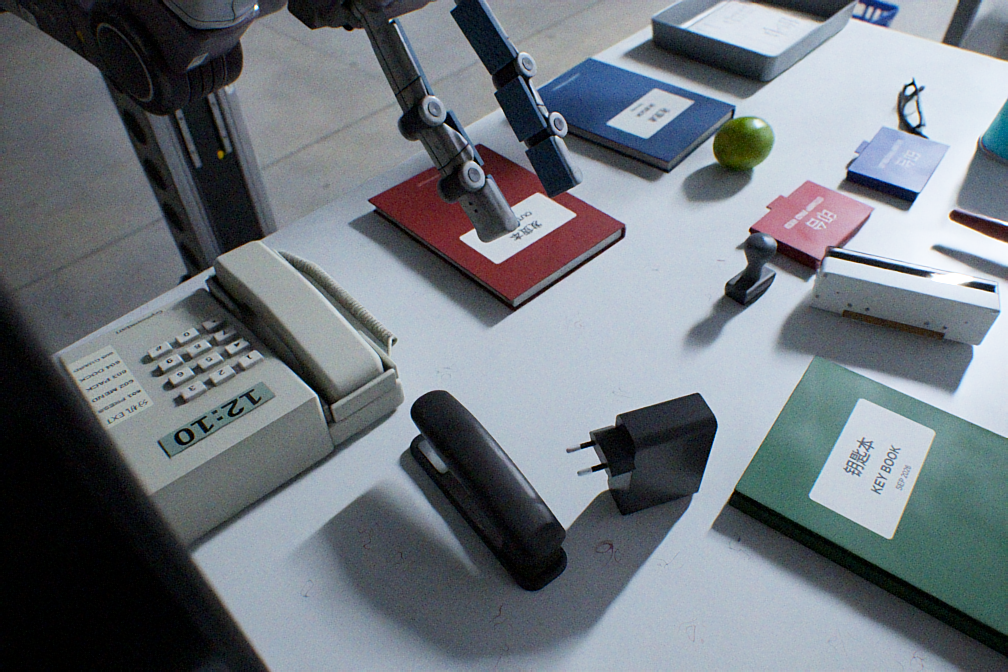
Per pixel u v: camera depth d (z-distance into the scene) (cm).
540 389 58.5
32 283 183.4
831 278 61.4
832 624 44.9
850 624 44.9
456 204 73.3
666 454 45.9
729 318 63.8
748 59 92.6
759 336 62.2
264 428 48.0
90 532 15.4
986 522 47.7
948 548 46.4
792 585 46.7
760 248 61.6
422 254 70.6
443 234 69.9
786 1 109.5
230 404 49.9
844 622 45.0
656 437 44.7
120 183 214.2
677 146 80.3
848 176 77.7
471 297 66.2
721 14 107.4
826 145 83.2
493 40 43.7
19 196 210.3
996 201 75.2
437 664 43.6
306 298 55.9
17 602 14.9
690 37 96.4
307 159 221.7
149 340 57.2
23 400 13.0
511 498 45.7
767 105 89.8
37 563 14.8
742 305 65.0
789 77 94.8
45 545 14.7
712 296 65.8
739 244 71.0
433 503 51.3
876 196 76.2
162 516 17.1
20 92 254.7
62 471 14.2
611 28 284.3
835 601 45.9
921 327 61.2
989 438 52.3
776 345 61.5
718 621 45.2
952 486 49.6
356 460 54.0
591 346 61.7
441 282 67.7
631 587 46.8
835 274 61.0
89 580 16.0
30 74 264.3
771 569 47.5
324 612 46.0
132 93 63.1
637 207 75.5
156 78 59.3
